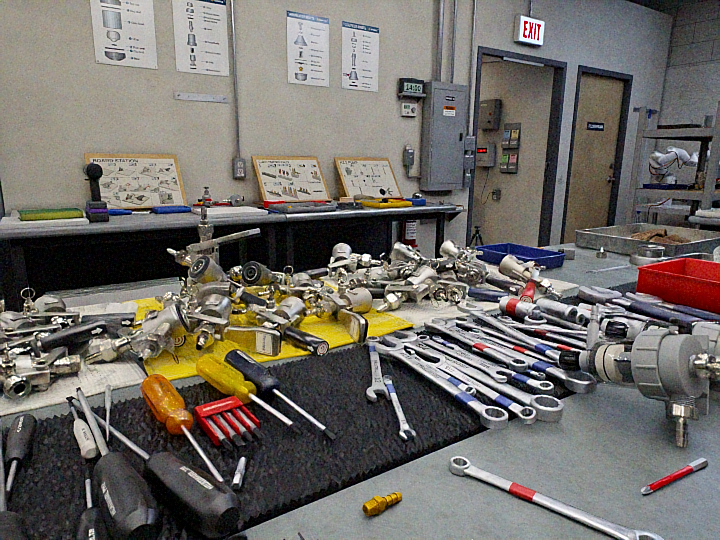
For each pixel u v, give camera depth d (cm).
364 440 46.1
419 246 394.9
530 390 56.4
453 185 388.9
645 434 48.5
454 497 39.1
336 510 37.5
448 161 380.9
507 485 39.7
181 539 33.9
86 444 41.7
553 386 54.0
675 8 531.5
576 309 76.0
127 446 42.4
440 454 44.7
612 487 40.5
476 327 74.5
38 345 60.5
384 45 342.1
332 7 315.7
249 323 78.7
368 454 43.8
